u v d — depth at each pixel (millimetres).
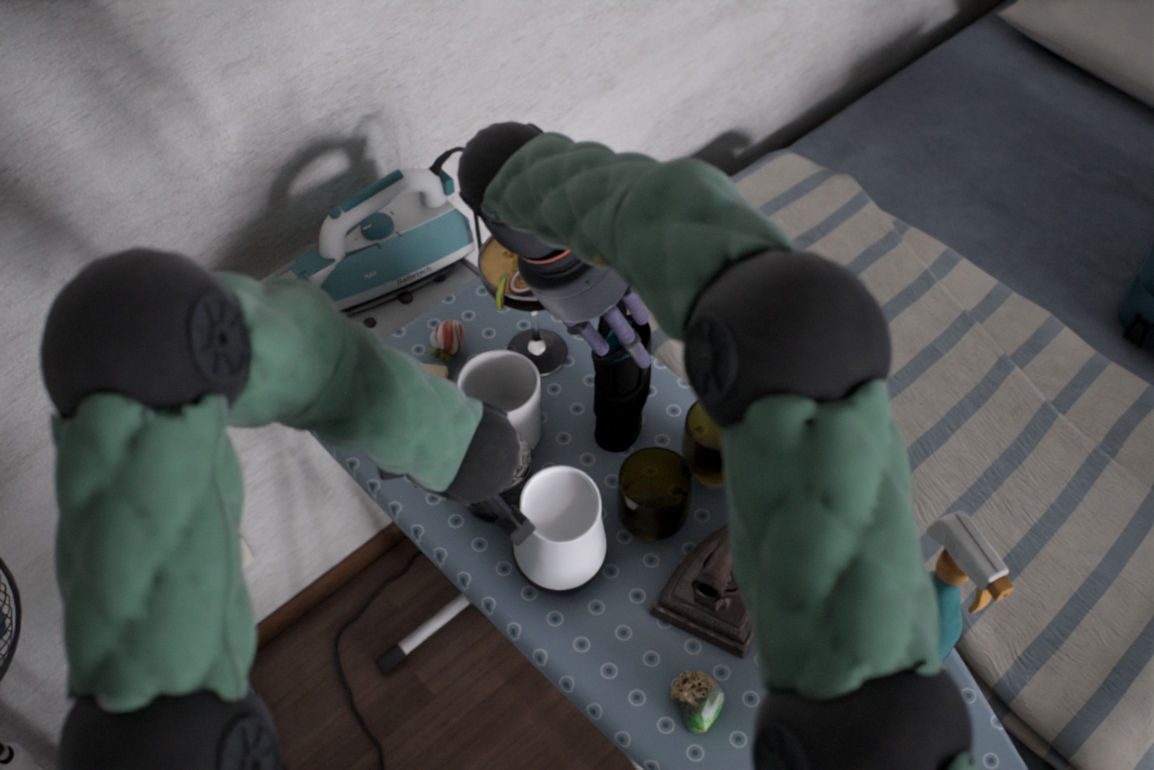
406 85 1434
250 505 1742
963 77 2389
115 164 1167
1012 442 1639
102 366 438
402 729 1908
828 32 2176
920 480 1597
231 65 1204
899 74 2390
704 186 558
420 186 1340
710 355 494
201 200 1296
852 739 443
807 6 2053
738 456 488
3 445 1276
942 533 922
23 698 1581
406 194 1396
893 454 488
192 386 456
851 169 2181
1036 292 1975
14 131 1040
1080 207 2125
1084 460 1616
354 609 2056
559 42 1605
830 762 444
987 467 1611
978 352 1750
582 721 1921
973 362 1737
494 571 1130
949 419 1666
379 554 2119
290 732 1899
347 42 1312
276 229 1422
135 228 1244
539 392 1170
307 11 1236
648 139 1944
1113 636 1431
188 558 444
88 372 438
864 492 467
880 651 453
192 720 427
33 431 1303
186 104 1191
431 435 692
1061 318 1932
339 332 580
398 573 2097
